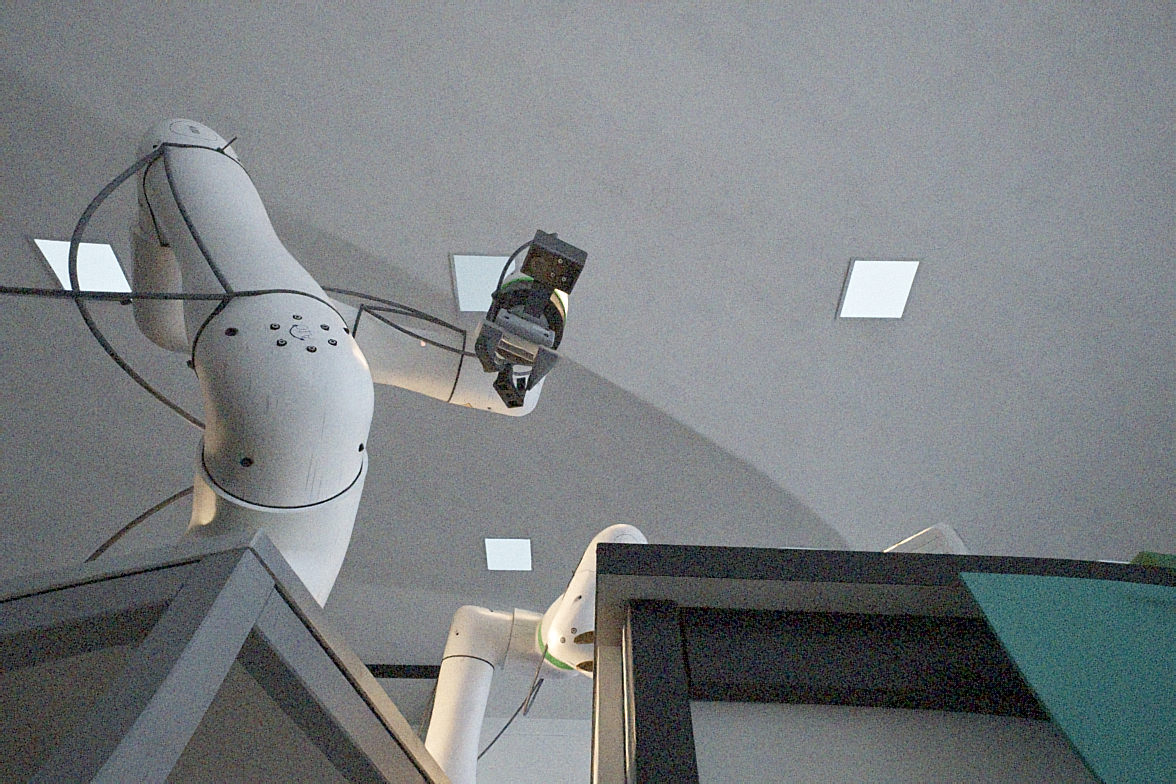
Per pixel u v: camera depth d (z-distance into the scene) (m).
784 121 1.876
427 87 1.847
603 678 0.470
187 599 0.335
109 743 0.276
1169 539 2.750
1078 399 2.386
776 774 0.398
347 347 0.528
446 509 2.777
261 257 0.577
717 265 2.123
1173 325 2.220
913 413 2.437
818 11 1.727
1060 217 2.020
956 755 0.412
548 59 1.800
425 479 2.683
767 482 2.646
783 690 0.424
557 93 1.847
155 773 0.284
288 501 0.534
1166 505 2.651
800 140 1.904
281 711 0.448
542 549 2.904
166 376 2.423
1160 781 0.339
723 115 1.870
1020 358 2.295
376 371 0.913
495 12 1.742
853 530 2.785
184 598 0.337
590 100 1.855
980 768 0.407
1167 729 0.359
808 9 1.725
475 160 1.955
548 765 3.464
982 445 2.512
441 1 1.732
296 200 2.038
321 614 0.406
